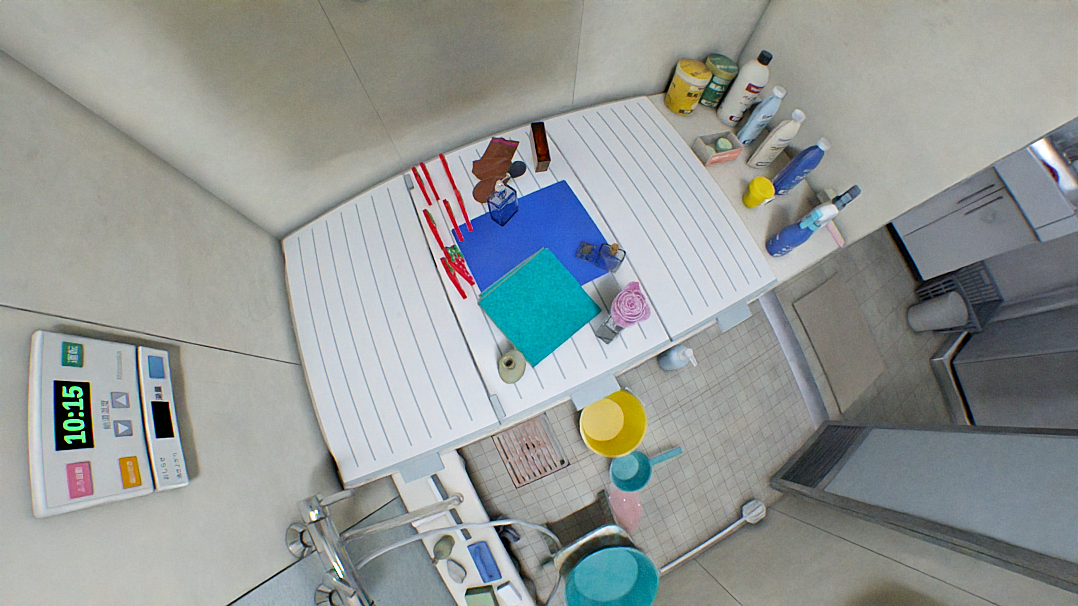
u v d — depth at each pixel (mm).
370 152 676
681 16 595
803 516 903
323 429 651
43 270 185
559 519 1110
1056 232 610
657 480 1137
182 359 351
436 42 491
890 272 1330
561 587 1046
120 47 223
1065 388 641
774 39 644
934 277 1258
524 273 700
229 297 501
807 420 1170
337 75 458
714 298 700
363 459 626
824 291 1288
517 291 691
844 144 630
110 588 157
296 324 690
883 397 1180
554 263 702
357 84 497
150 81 278
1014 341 863
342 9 356
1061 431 338
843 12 451
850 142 611
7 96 153
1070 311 716
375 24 405
